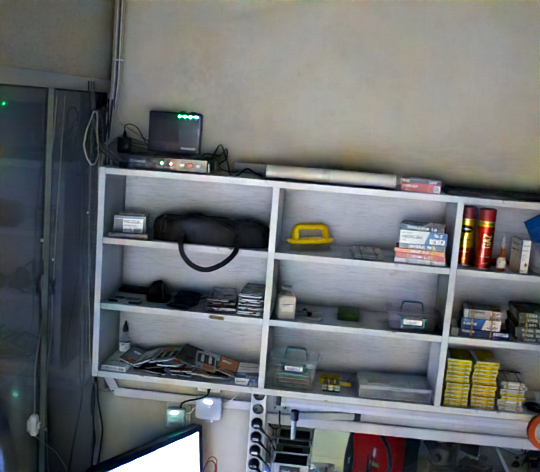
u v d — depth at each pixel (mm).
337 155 2502
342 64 2456
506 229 2480
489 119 2437
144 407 2703
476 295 2522
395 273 2537
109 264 2471
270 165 2325
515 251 2315
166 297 2468
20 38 1800
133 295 2529
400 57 2435
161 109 2534
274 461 2540
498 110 2430
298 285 2575
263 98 2497
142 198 2581
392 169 2492
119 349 2623
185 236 2368
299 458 2588
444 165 2474
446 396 2361
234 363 2557
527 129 2430
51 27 1982
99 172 2342
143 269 2619
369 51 2441
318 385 2461
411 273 2532
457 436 2579
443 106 2445
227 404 2653
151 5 2485
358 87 2462
